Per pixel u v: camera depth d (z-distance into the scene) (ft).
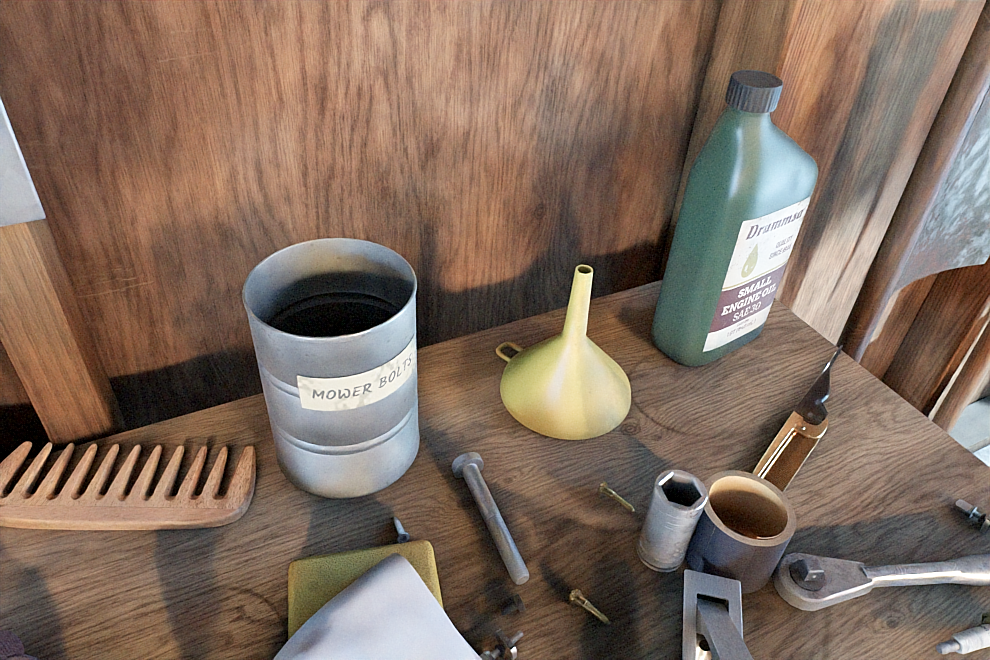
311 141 1.824
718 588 1.388
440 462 1.680
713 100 2.276
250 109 1.708
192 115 1.656
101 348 1.895
